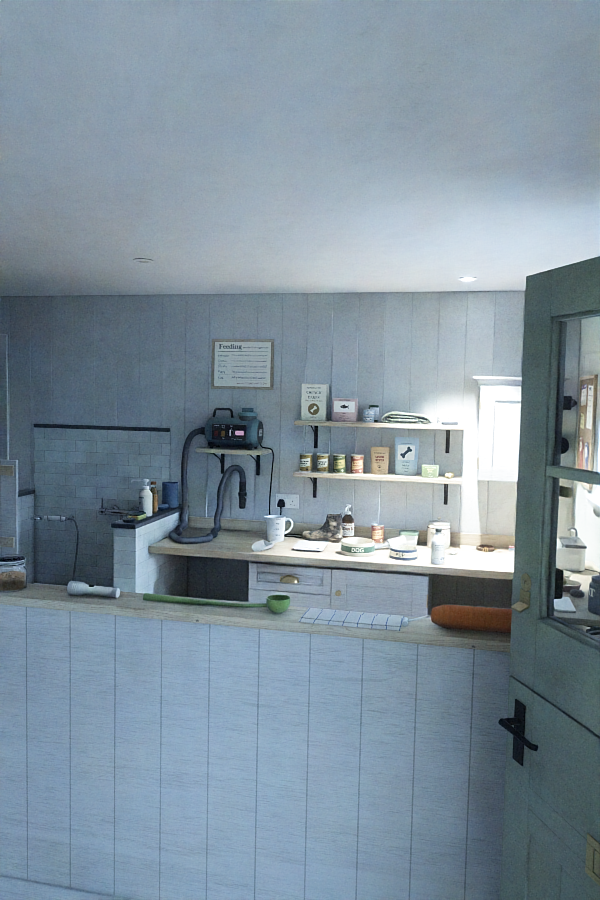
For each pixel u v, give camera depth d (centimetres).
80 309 465.9
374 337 425.5
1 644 234.4
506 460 396.7
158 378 457.1
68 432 471.9
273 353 438.1
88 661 227.8
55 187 220.1
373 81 141.6
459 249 298.2
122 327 460.3
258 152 184.4
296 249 305.3
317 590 382.7
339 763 211.7
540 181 203.7
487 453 397.9
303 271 358.8
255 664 215.5
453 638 199.1
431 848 207.2
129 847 228.7
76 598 228.4
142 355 458.5
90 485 470.8
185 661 220.5
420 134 169.4
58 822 233.8
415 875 208.7
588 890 147.2
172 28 122.7
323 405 420.6
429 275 362.5
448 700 203.5
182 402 454.5
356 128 166.5
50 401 474.8
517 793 172.4
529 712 167.6
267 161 191.4
